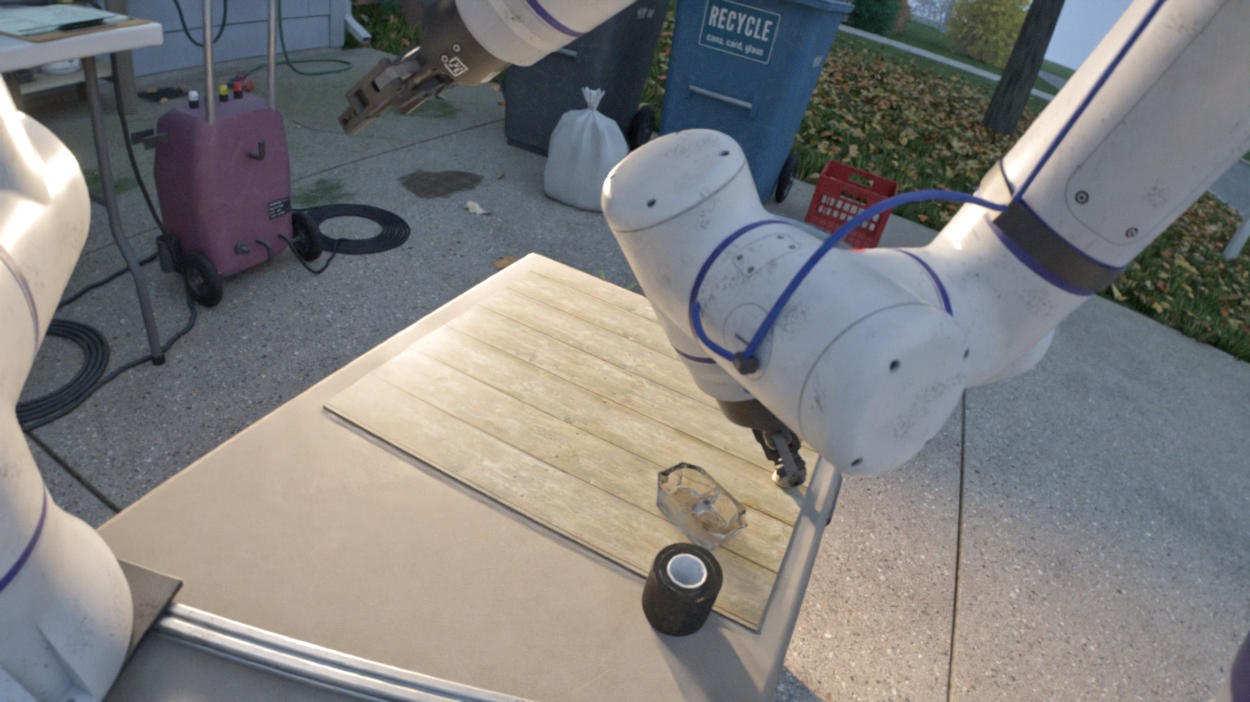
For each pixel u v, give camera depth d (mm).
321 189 2287
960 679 1152
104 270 1629
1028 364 444
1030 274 364
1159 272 3840
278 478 545
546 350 781
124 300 1544
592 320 857
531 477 609
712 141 418
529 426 666
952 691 1128
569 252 2251
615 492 616
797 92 2490
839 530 1419
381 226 2140
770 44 2342
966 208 402
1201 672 1248
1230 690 181
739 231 397
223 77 3233
